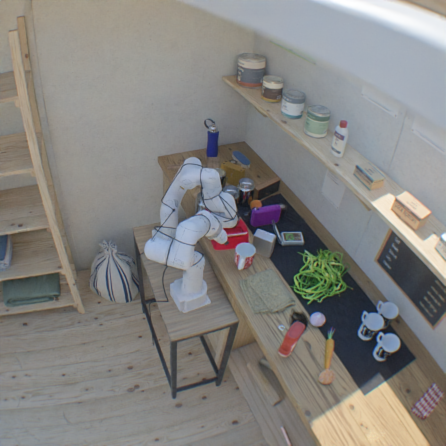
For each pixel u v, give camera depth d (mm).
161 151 2265
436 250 879
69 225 2335
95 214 2355
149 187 2379
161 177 2367
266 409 1474
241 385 1619
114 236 2505
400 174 1173
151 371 1882
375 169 1199
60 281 2318
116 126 2080
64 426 1513
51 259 2044
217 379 1712
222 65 2090
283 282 1416
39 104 1863
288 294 1325
